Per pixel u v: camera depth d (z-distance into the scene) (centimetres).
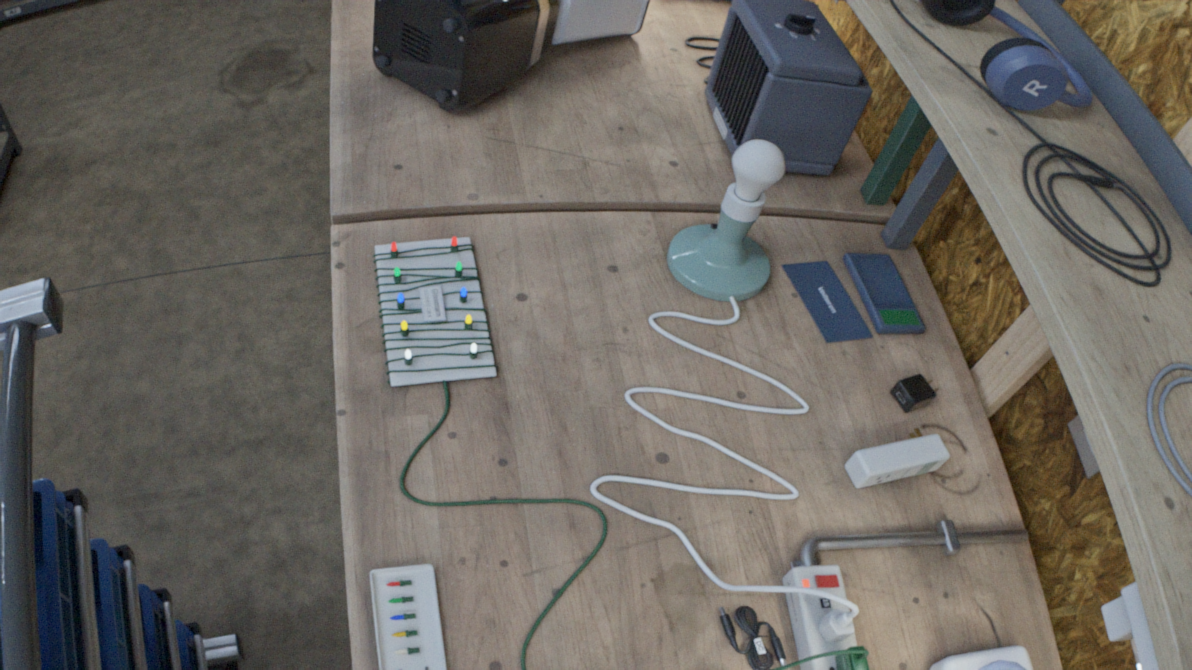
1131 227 53.2
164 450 190.5
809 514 95.0
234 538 186.0
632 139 108.9
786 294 102.8
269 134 217.6
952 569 94.5
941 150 87.0
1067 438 90.6
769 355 100.1
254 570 184.5
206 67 226.1
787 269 103.7
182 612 181.5
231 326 199.5
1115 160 55.6
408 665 88.2
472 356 95.8
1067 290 50.3
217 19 233.9
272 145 216.3
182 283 202.5
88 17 235.4
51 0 228.6
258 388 195.4
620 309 100.6
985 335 102.5
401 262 100.1
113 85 223.6
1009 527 96.4
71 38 231.7
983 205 54.0
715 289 100.1
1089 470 82.1
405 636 88.9
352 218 104.1
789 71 88.0
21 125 218.6
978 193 54.1
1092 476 87.4
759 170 82.6
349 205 103.1
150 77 224.7
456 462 94.3
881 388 100.1
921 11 59.2
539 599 91.0
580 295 100.8
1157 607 45.4
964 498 97.0
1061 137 55.5
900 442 93.8
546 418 96.2
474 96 104.7
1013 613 93.6
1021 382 96.4
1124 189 54.1
